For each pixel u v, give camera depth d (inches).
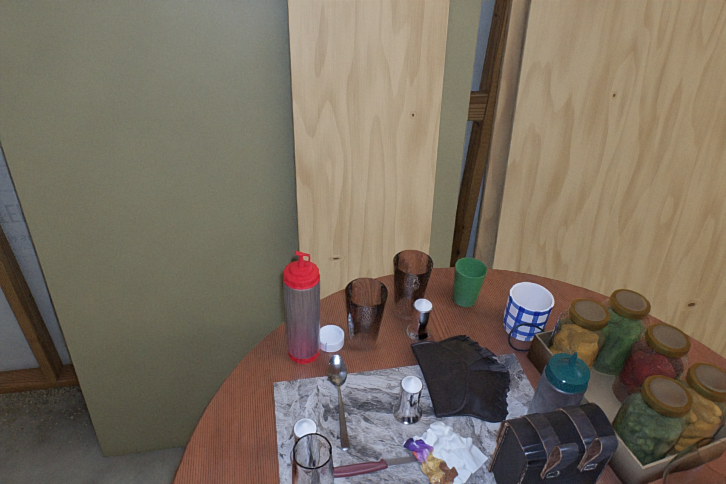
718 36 58.08
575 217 65.31
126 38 48.46
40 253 56.89
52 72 48.66
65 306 60.53
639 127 61.32
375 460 36.08
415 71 53.34
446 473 35.19
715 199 68.26
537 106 57.70
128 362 65.96
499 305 49.34
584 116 59.33
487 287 51.33
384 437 37.53
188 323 64.85
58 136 51.46
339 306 48.28
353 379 41.53
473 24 53.83
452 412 38.54
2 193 65.02
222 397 39.78
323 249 60.60
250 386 40.70
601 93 58.46
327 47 50.68
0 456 72.50
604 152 61.93
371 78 52.82
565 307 49.52
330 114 53.68
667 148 63.35
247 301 64.93
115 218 56.58
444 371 41.22
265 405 39.38
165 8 47.89
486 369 41.82
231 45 50.45
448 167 61.23
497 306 49.22
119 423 70.47
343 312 47.68
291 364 42.61
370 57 51.87
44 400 79.98
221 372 69.56
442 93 56.75
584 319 38.46
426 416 39.09
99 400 67.98
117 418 69.99
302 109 52.91
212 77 51.52
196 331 65.65
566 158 61.31
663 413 32.67
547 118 58.57
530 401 40.58
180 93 51.68
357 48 51.25
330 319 46.89
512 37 54.80
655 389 33.57
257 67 51.87
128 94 50.82
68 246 57.11
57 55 48.07
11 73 48.07
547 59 55.52
